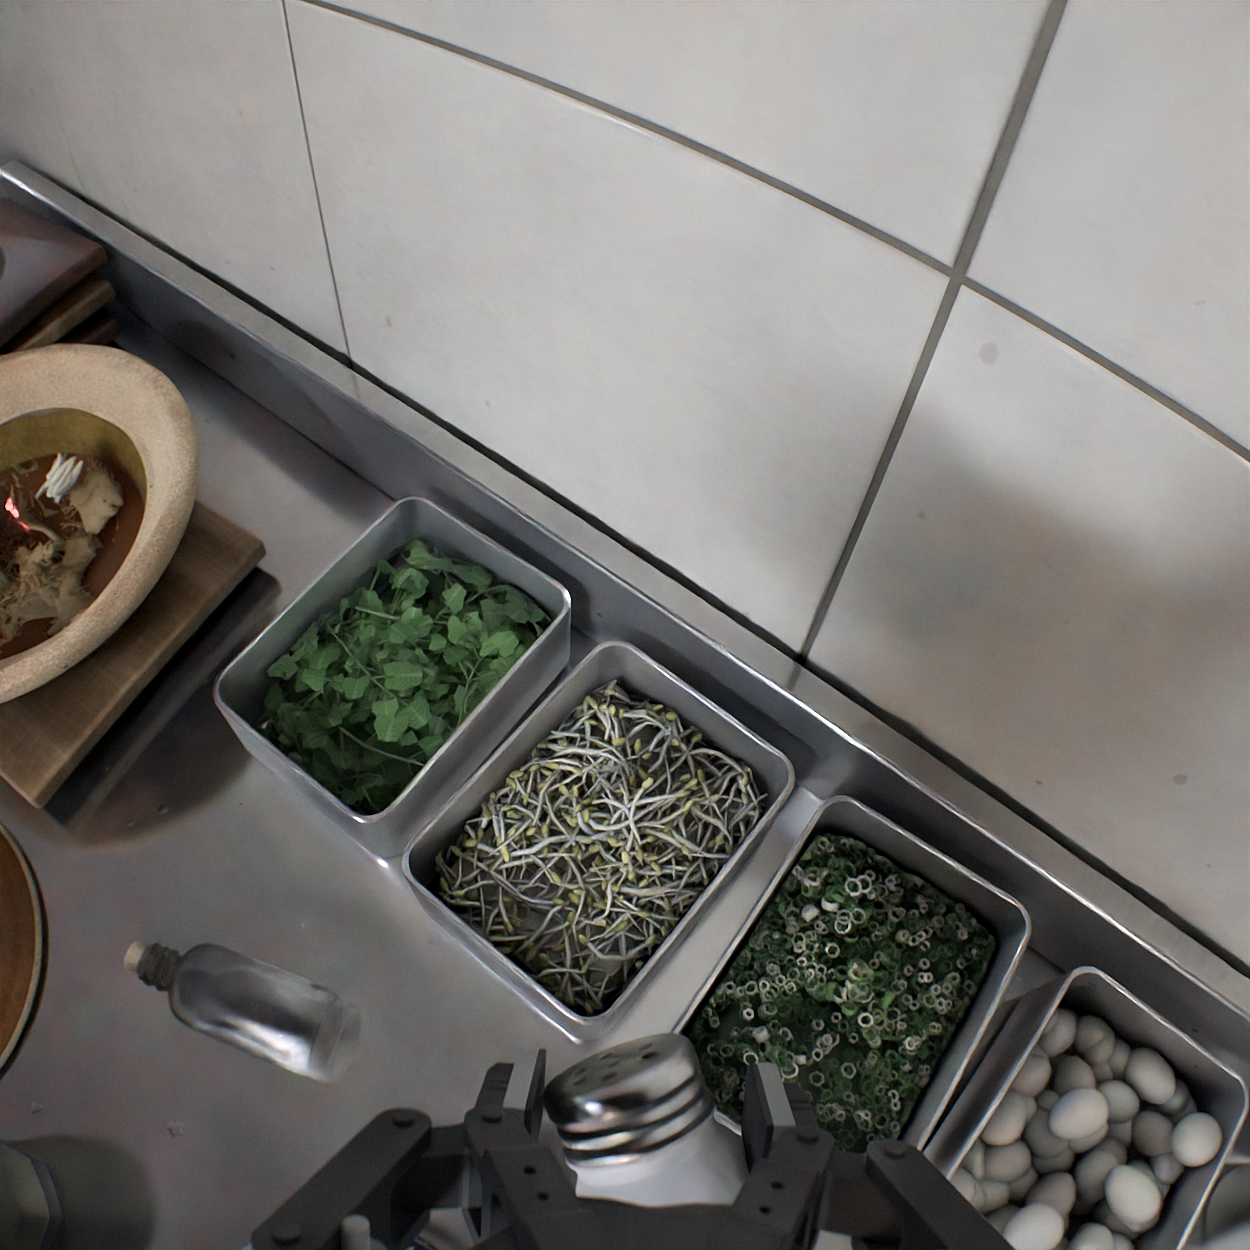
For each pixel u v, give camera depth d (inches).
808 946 16.05
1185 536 10.52
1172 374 9.22
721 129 10.65
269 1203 14.46
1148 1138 14.65
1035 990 16.51
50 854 17.09
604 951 16.23
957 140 8.93
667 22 9.92
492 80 12.16
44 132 22.45
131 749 18.35
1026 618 13.30
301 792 17.60
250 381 22.42
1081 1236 13.25
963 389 11.28
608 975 15.54
